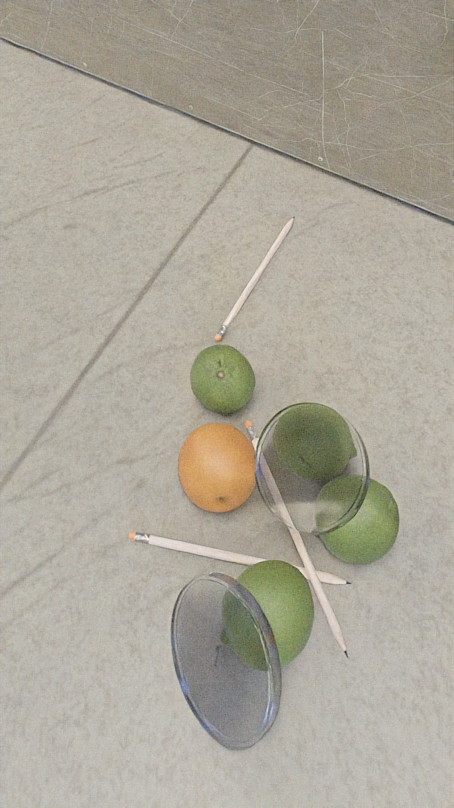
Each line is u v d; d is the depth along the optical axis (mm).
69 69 1076
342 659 534
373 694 520
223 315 745
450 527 587
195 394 647
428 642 537
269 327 730
